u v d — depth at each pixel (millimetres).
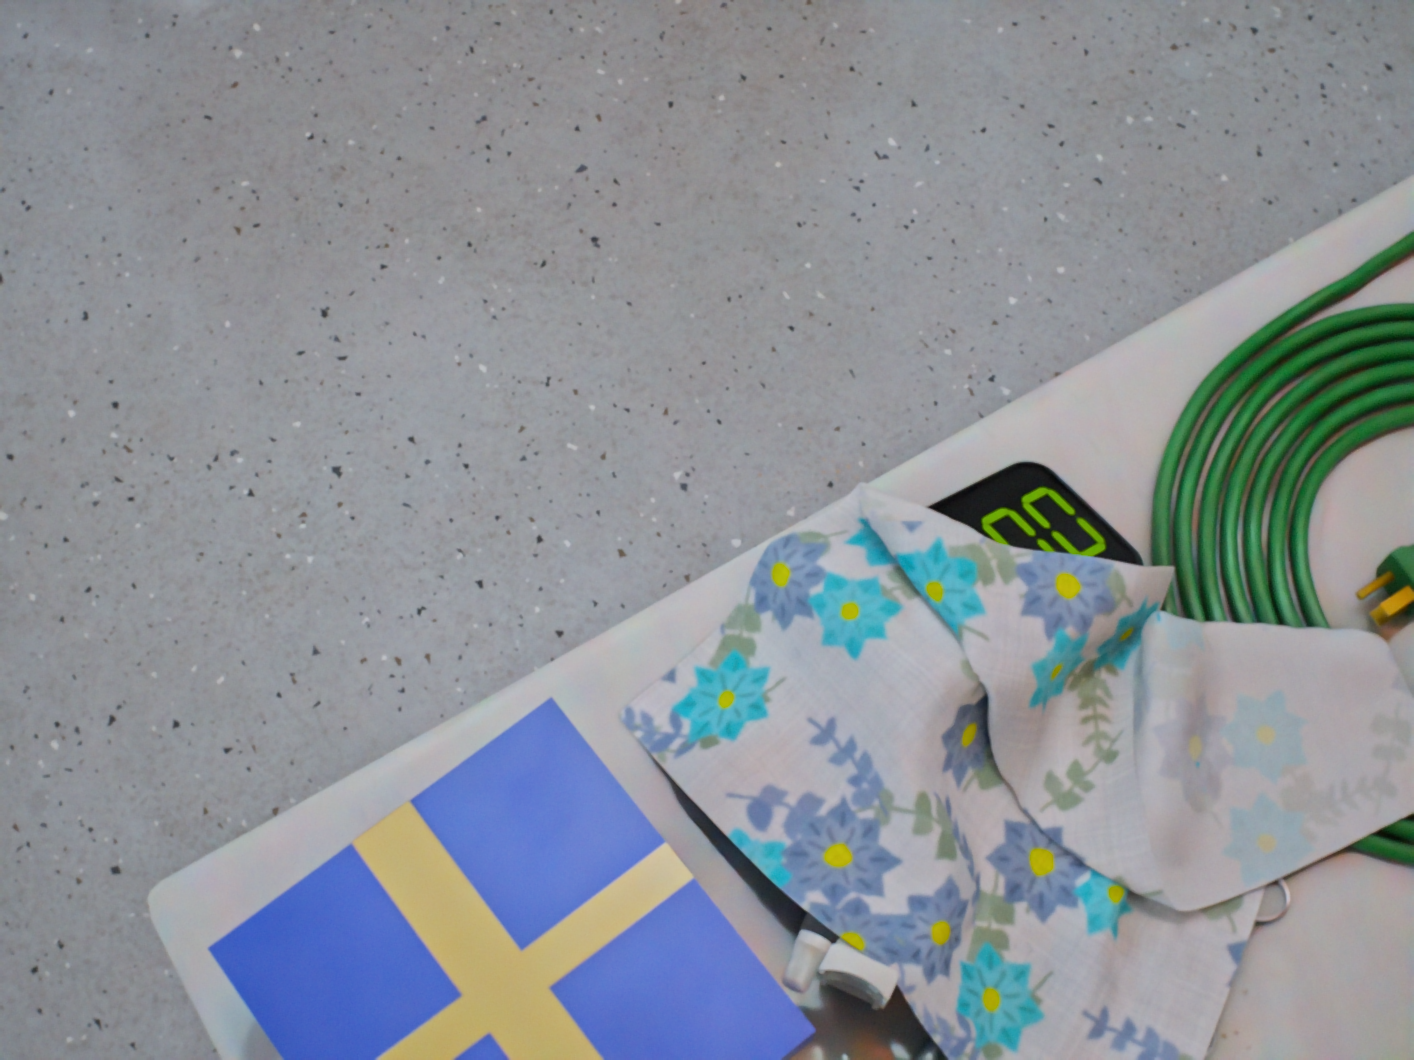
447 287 1721
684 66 1811
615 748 795
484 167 1769
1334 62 1812
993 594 752
